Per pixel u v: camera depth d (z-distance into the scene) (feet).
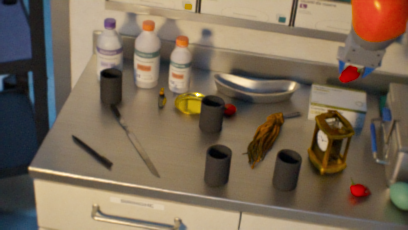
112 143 5.304
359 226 4.856
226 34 6.195
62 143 5.243
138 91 5.963
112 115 5.621
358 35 4.369
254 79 6.314
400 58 6.093
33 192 8.995
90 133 5.386
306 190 5.040
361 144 5.597
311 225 4.962
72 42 6.460
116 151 5.224
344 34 5.742
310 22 5.749
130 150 5.251
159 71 6.279
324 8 5.659
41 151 5.135
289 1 5.666
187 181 5.005
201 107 5.456
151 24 5.720
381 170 5.324
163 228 5.001
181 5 5.820
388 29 4.043
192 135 5.491
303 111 5.936
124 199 5.059
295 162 5.021
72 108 5.653
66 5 6.214
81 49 6.491
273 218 4.979
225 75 6.083
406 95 5.509
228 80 6.094
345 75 5.178
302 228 4.991
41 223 5.337
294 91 6.028
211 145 5.401
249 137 5.539
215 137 5.496
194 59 6.329
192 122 5.643
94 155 5.140
